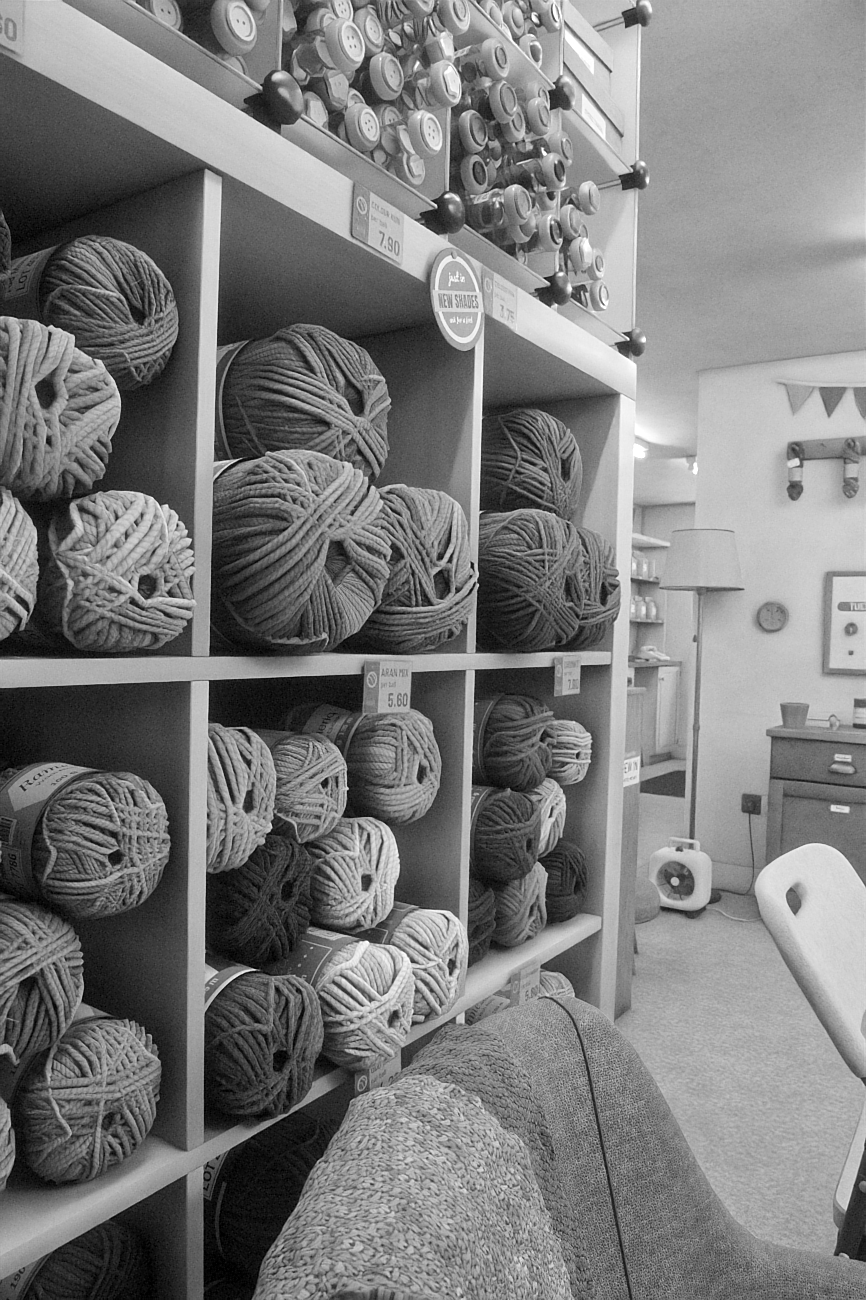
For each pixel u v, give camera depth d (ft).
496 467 3.379
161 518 1.889
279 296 2.875
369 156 2.636
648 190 8.025
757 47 5.941
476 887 3.307
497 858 3.298
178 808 2.105
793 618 12.845
